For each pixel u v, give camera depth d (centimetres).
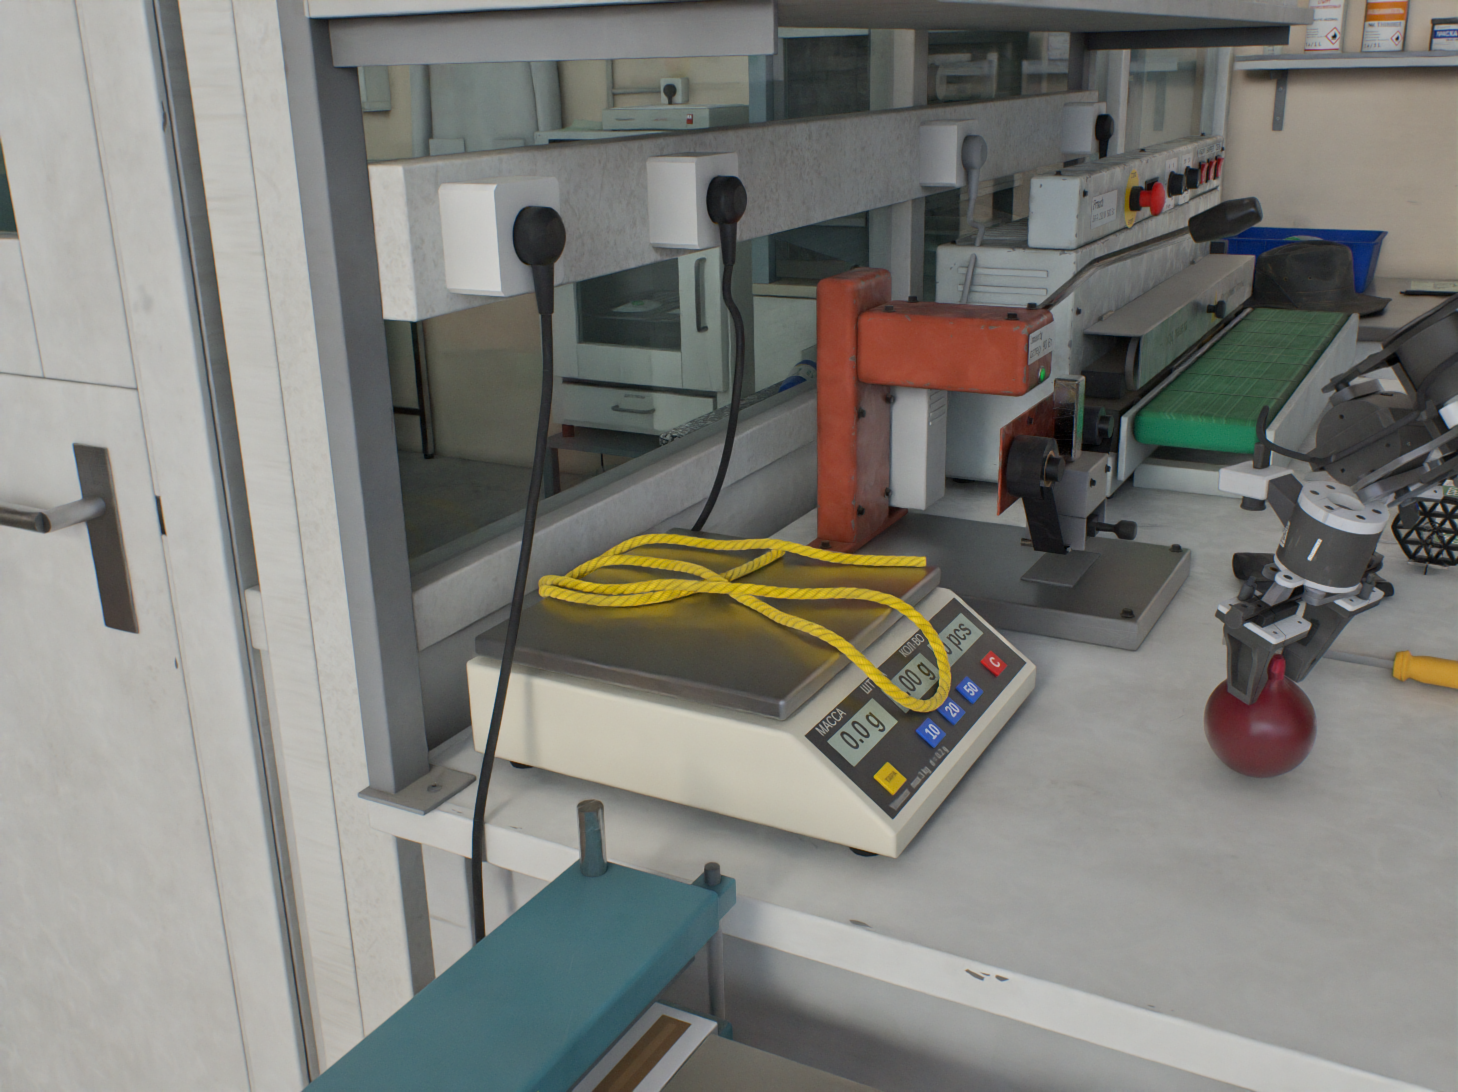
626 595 108.7
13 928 142.7
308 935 120.8
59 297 110.6
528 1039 70.0
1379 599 100.0
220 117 96.7
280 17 86.5
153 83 97.2
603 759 100.5
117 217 102.7
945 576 135.9
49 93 104.3
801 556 119.0
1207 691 116.6
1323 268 309.3
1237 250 340.3
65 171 106.0
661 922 79.3
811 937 87.8
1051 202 157.2
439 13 83.0
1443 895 87.9
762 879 91.5
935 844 95.0
